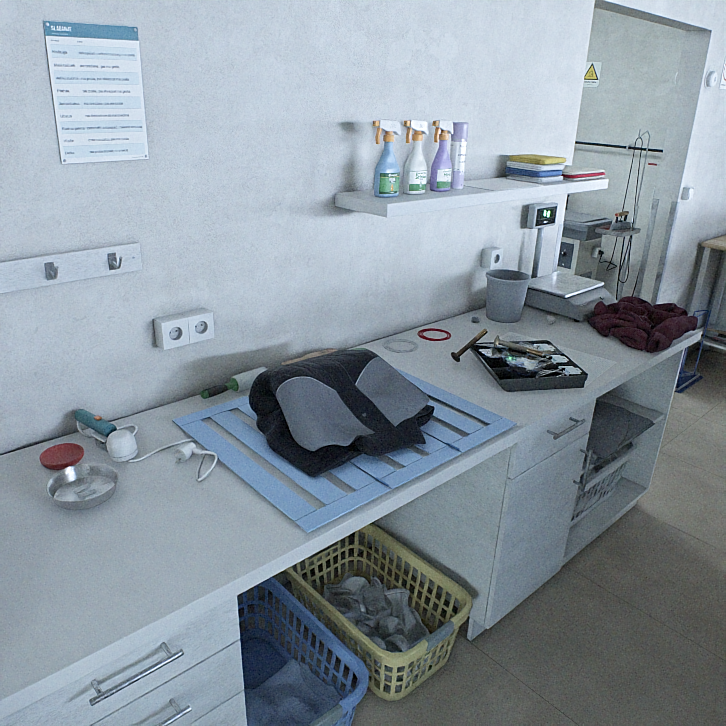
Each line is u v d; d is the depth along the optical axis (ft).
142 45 4.717
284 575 7.757
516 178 7.939
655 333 7.463
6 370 4.807
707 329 14.658
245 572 3.842
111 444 4.831
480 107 7.502
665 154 12.182
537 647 6.998
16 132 4.337
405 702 6.309
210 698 4.110
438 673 6.647
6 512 4.280
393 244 7.247
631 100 15.683
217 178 5.502
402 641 6.655
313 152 6.097
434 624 7.058
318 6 5.616
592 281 8.964
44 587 3.650
